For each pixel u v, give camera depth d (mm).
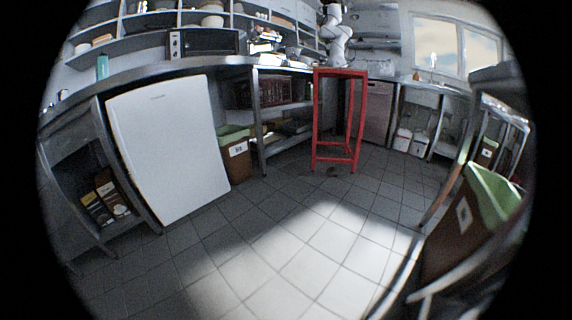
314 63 1203
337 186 1011
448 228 305
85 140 204
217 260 532
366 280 413
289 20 1228
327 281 446
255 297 394
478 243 112
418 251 446
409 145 1480
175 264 462
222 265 512
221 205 875
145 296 251
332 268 497
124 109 343
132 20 278
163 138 535
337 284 426
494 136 568
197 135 673
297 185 1051
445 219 358
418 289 283
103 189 338
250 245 624
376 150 1532
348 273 462
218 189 870
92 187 287
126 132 379
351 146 1654
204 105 650
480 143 606
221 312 314
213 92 1198
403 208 729
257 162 1390
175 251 528
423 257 395
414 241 505
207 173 781
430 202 707
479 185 181
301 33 1428
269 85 977
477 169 247
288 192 986
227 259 544
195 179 729
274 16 1022
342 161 1096
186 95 559
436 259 284
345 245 593
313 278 466
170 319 213
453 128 1128
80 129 172
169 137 558
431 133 1429
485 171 213
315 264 525
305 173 1188
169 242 568
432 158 1277
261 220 772
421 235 519
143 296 245
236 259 549
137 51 521
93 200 284
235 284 437
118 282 222
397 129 1464
